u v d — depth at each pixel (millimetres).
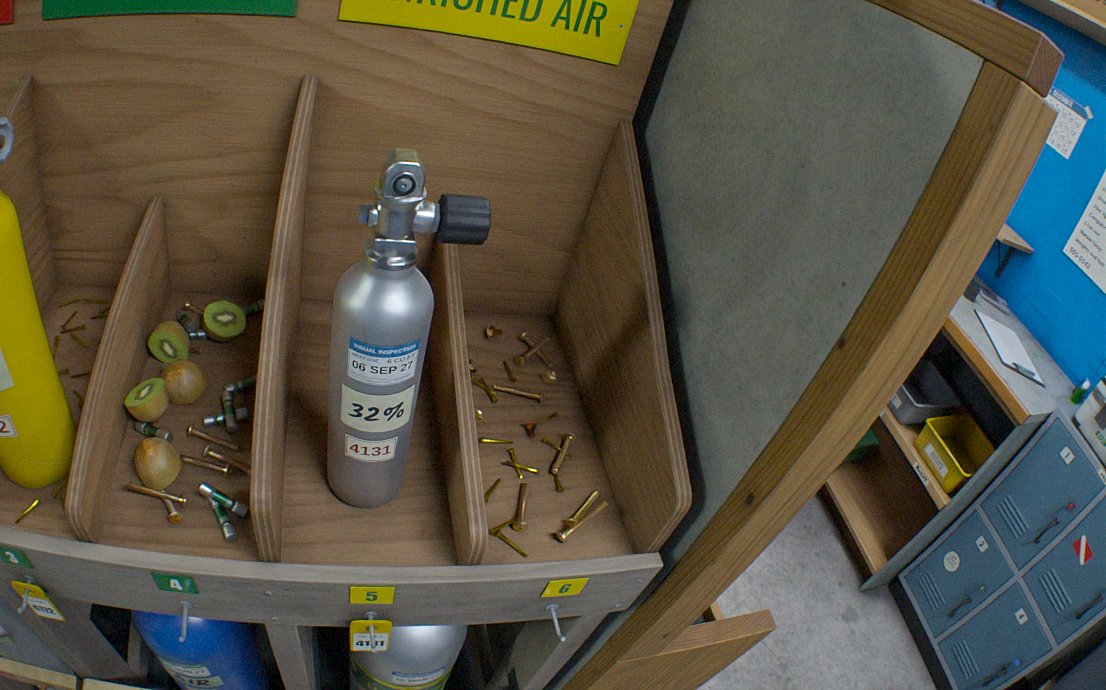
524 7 629
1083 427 1221
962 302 1731
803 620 1719
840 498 2050
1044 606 1214
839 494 2066
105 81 552
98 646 719
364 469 555
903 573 1800
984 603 1437
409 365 493
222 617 527
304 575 502
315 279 806
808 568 1897
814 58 472
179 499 525
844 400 439
